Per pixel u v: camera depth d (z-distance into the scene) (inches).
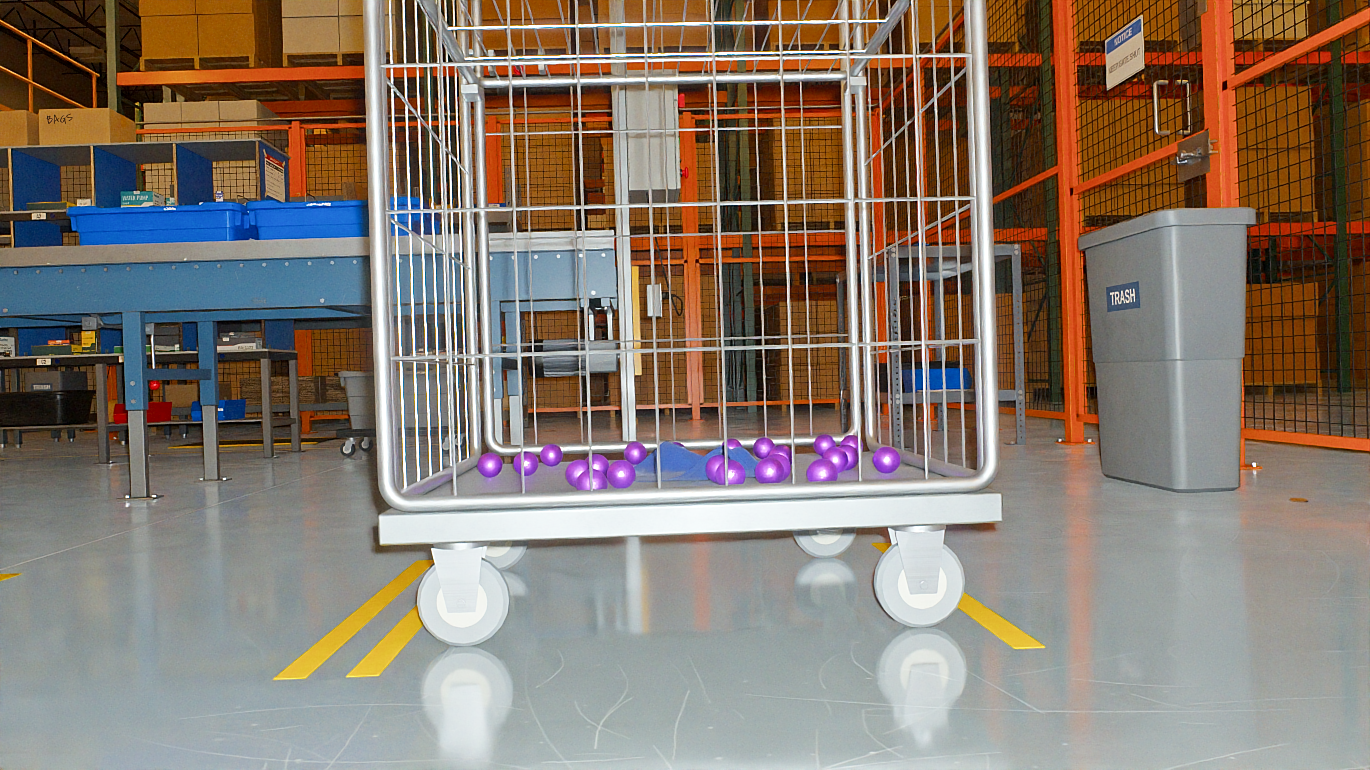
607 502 50.65
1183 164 135.31
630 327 136.15
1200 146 131.16
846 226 79.25
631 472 57.93
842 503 51.03
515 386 154.92
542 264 133.83
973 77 51.37
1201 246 103.82
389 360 50.36
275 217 135.29
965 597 61.23
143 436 130.84
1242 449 126.87
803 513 50.96
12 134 199.74
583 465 59.11
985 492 51.50
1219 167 126.47
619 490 50.80
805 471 65.30
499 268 133.61
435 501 50.27
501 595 53.31
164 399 294.80
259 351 199.70
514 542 74.48
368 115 49.92
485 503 50.33
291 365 215.87
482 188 77.89
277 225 135.39
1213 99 127.19
